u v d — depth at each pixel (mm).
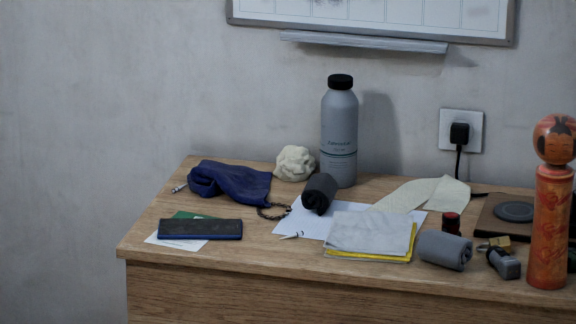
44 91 3263
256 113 3174
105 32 3181
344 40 3004
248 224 2912
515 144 3073
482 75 3035
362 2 3022
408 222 2888
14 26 3223
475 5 2973
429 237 2748
